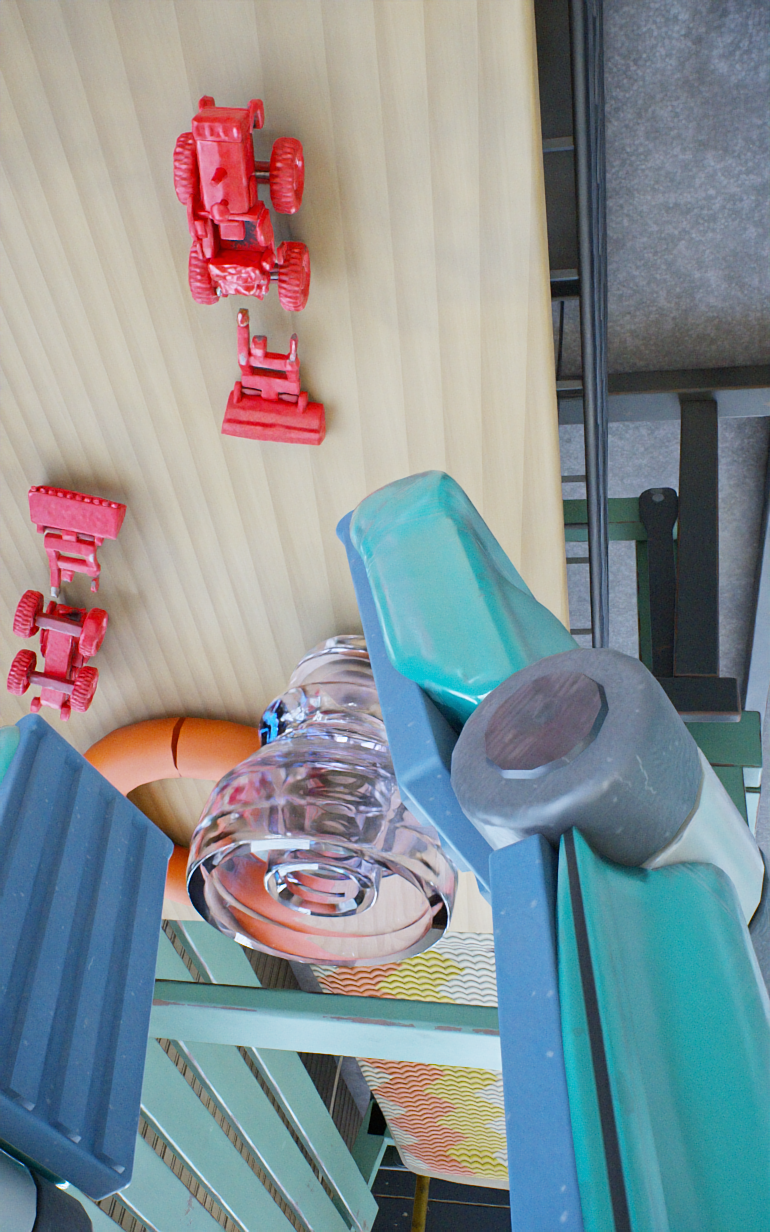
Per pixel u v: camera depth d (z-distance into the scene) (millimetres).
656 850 67
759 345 1046
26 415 359
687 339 1050
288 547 388
